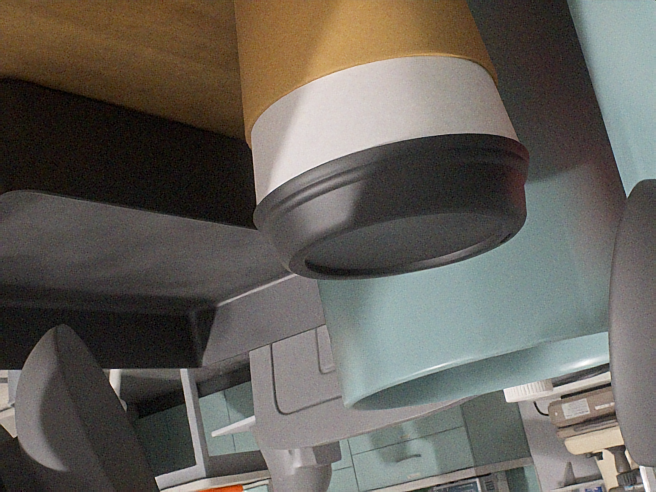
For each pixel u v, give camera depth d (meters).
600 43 0.163
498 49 0.305
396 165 0.202
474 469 4.573
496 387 0.399
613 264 0.121
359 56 0.209
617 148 0.169
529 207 0.291
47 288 0.571
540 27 0.312
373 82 0.208
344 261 0.242
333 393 1.471
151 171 0.366
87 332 0.622
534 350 0.399
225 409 5.613
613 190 0.301
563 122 0.302
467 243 0.243
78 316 0.619
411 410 1.372
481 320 0.286
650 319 0.118
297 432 1.509
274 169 0.217
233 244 0.564
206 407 5.708
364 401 0.361
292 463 2.661
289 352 1.567
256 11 0.227
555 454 4.965
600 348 0.384
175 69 0.352
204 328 0.697
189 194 0.379
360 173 0.203
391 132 0.204
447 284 0.292
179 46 0.336
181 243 0.541
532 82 0.304
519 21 0.310
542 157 0.296
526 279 0.286
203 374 5.597
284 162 0.214
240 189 0.408
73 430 0.136
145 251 0.541
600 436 2.182
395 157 0.202
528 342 0.282
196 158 0.392
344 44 0.211
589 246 0.291
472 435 4.664
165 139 0.381
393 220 0.208
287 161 0.213
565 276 0.286
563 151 0.299
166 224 0.504
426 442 4.765
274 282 0.661
